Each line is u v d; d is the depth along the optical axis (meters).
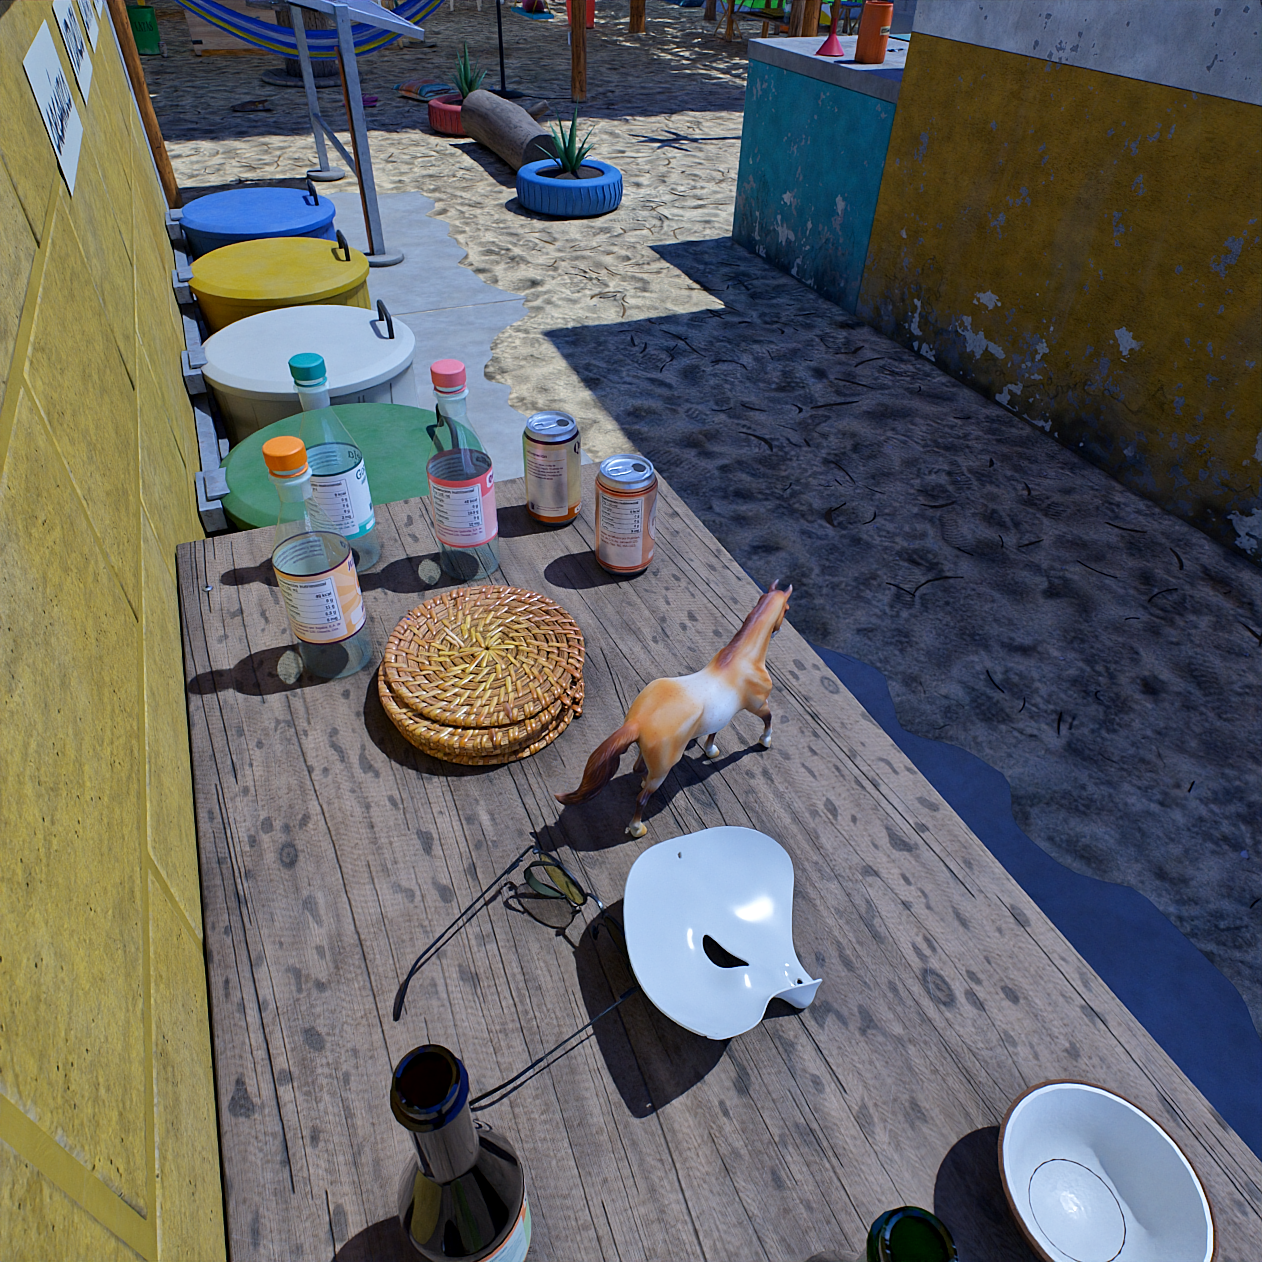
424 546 0.981
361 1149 0.517
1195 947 1.494
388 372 1.674
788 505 2.533
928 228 3.142
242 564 0.947
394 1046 0.562
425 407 2.929
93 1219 0.334
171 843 0.608
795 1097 0.545
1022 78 2.640
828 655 2.037
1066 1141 0.516
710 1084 0.550
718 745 0.766
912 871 0.673
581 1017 0.580
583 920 0.634
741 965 0.611
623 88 7.545
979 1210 0.501
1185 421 2.435
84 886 0.419
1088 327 2.643
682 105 7.052
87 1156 0.343
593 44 9.510
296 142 5.737
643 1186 0.506
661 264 4.105
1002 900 0.656
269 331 1.755
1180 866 1.623
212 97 6.768
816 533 2.425
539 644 0.790
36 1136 0.309
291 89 7.105
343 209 4.616
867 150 3.331
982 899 0.656
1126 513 2.546
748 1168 0.514
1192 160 2.245
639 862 0.598
